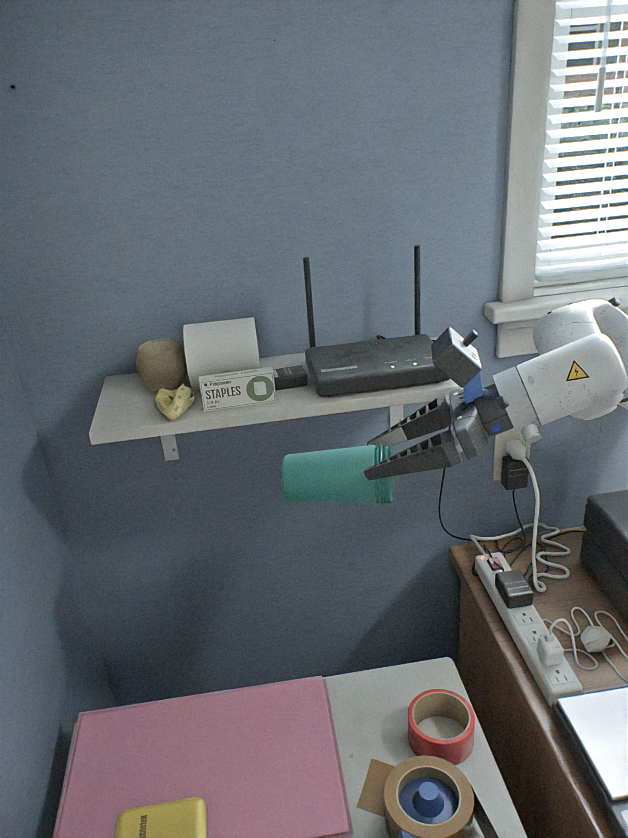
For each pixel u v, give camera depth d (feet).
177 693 4.901
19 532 3.389
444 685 3.574
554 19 3.299
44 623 3.584
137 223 3.441
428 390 3.352
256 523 4.348
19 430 3.585
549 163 3.640
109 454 3.988
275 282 3.674
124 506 4.156
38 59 3.073
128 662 4.708
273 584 4.586
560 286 4.041
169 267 3.560
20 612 3.264
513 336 3.968
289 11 3.128
